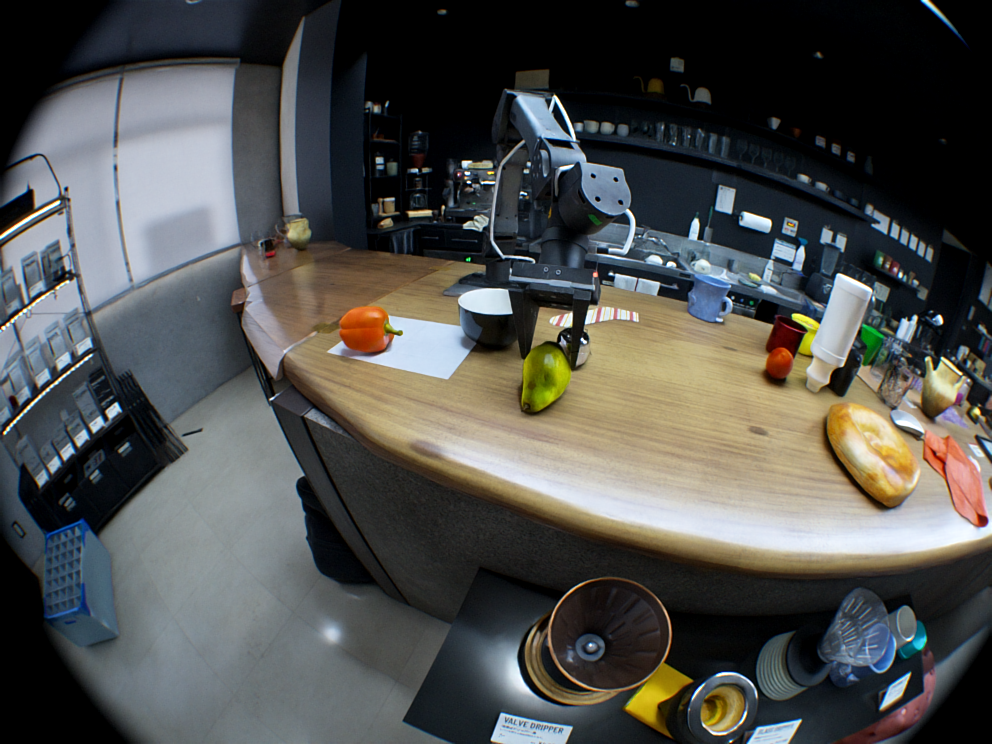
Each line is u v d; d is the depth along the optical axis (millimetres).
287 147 1463
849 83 694
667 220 2062
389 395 406
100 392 676
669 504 277
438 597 668
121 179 633
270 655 565
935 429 310
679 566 312
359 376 438
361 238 1677
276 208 1941
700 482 299
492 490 302
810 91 1068
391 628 791
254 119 1410
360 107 1293
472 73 1899
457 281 844
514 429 367
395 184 2466
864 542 184
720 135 1615
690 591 336
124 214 745
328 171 1298
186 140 960
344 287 789
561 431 368
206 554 791
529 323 404
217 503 1024
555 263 358
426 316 633
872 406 412
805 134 1321
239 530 953
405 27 1279
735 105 1453
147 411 946
